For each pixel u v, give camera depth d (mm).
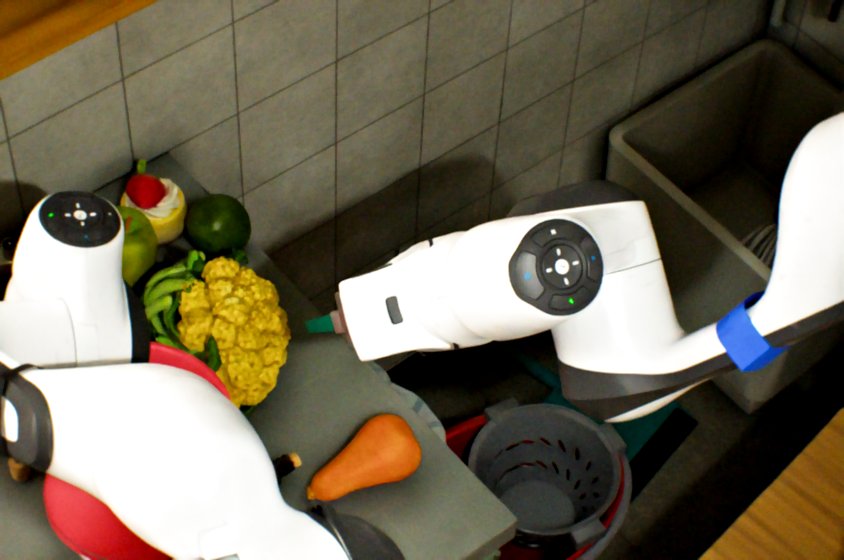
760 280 2456
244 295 1634
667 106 2667
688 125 2755
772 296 1139
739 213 2895
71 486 1503
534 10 2272
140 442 1027
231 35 1885
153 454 1012
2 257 1740
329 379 1748
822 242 1095
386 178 2305
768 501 1682
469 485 1670
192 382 1089
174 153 1958
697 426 2753
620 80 2566
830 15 2361
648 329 1217
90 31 1459
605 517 2346
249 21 1890
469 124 2356
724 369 1182
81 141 1832
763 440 2738
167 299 1637
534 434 2445
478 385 2794
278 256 2253
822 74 2735
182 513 999
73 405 1110
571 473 2460
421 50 2156
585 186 1231
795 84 2764
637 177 2594
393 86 2169
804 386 2811
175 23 1808
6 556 1597
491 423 2403
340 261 2368
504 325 1174
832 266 1101
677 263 2628
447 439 2425
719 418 2764
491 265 1157
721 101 2781
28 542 1608
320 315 1801
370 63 2101
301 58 2000
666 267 2662
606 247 1182
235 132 2010
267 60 1959
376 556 1009
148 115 1880
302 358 1764
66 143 1817
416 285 1243
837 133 1086
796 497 1685
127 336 1308
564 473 2470
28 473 1650
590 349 1221
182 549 1011
